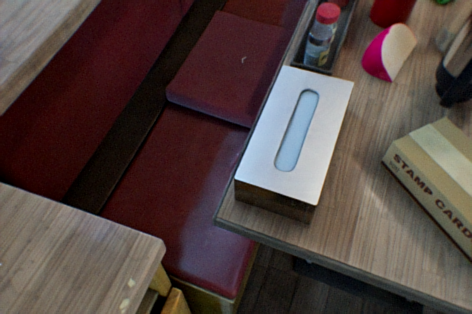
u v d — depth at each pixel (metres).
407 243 0.603
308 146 0.617
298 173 0.592
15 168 0.713
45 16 0.552
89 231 0.408
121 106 0.983
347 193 0.649
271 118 0.648
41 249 0.400
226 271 0.856
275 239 0.609
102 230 0.408
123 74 0.950
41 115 0.732
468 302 0.560
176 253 0.880
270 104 0.663
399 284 0.573
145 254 0.394
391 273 0.580
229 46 1.153
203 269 0.860
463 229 0.566
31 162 0.745
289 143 0.628
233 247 0.884
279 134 0.630
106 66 0.876
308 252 0.597
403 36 0.794
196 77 1.092
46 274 0.387
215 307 0.978
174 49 1.229
